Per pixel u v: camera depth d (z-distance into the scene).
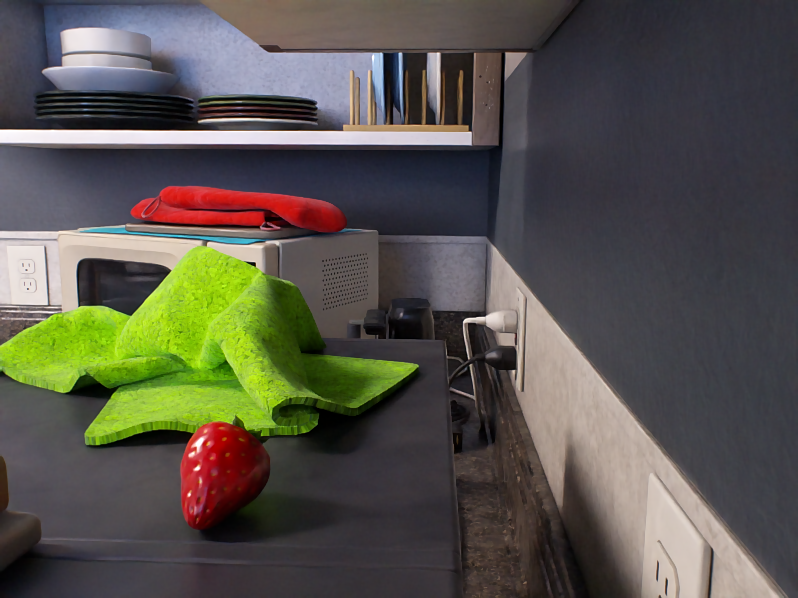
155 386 0.428
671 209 0.341
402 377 0.450
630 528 0.403
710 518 0.279
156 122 1.280
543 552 0.595
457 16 0.611
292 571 0.240
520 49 0.769
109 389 0.439
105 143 1.212
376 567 0.244
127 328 0.446
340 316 1.187
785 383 0.229
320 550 0.254
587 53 0.534
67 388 0.428
